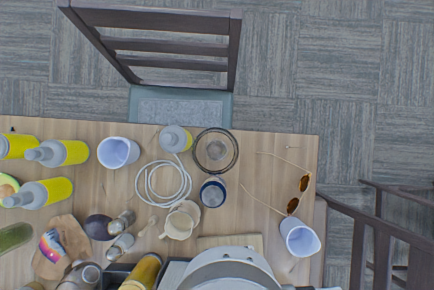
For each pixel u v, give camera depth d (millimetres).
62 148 515
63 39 1362
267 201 622
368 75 1366
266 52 1364
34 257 579
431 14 1362
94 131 620
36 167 621
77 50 1363
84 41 1363
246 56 1364
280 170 621
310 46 1364
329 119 1369
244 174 621
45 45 1363
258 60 1364
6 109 1367
